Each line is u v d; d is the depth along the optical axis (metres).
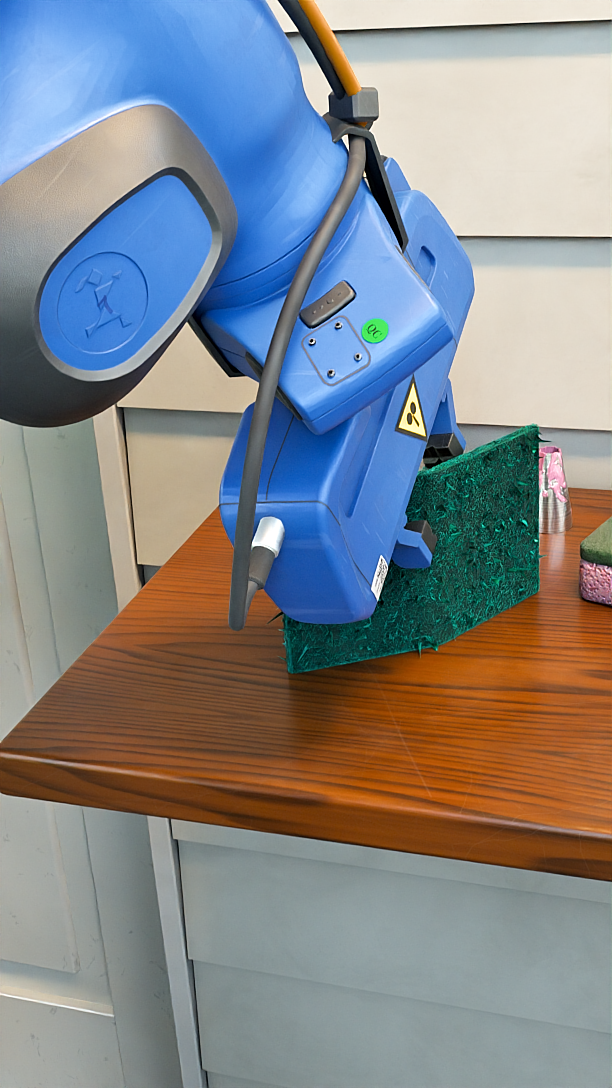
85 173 0.457
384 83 0.827
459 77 0.812
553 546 0.808
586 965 1.035
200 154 0.484
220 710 0.675
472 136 0.821
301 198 0.526
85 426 1.134
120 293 0.473
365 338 0.522
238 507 0.528
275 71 0.502
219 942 1.135
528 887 1.018
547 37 0.790
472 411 0.885
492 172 0.824
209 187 0.485
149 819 1.102
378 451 0.613
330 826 0.614
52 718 0.679
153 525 0.995
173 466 0.975
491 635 0.722
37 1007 1.429
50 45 0.458
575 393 0.861
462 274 0.685
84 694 0.697
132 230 0.467
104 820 1.299
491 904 1.043
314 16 0.509
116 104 0.469
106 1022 1.407
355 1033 1.134
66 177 0.456
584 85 0.793
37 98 0.459
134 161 0.462
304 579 0.587
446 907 1.056
